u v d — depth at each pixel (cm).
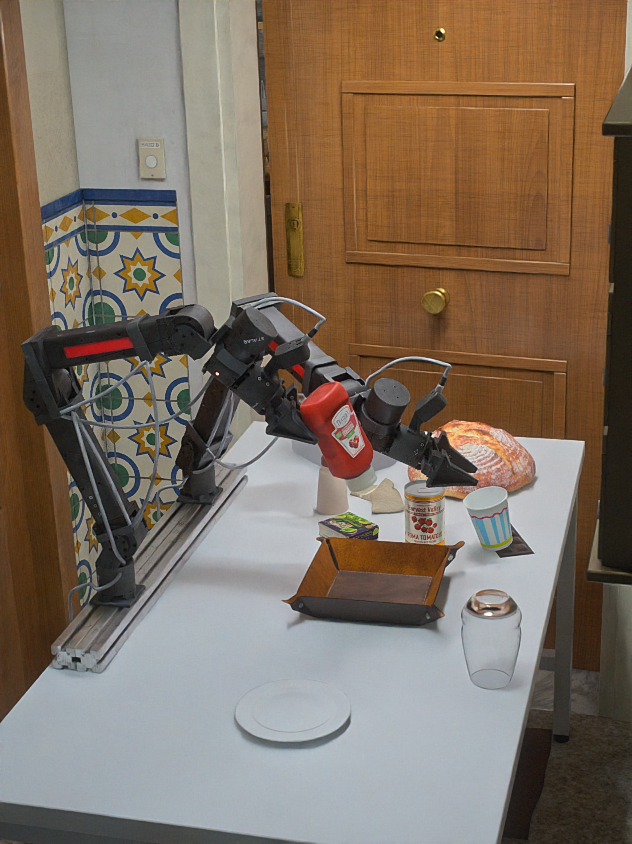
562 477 281.5
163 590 240.1
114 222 318.7
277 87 326.7
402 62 314.2
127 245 319.8
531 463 277.4
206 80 301.2
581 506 334.8
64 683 213.5
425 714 202.3
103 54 306.3
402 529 261.0
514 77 306.5
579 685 342.7
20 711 206.5
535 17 300.7
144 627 229.1
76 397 219.8
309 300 342.0
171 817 181.6
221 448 249.9
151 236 317.6
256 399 212.7
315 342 345.3
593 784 305.7
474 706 203.8
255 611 233.0
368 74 317.9
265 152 451.2
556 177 310.6
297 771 190.2
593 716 330.7
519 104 308.1
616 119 115.6
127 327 211.5
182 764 192.6
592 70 300.2
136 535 223.9
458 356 332.3
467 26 306.5
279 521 266.1
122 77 307.0
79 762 193.8
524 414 331.5
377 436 224.9
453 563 247.2
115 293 324.8
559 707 317.9
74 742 198.5
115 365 331.2
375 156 323.3
